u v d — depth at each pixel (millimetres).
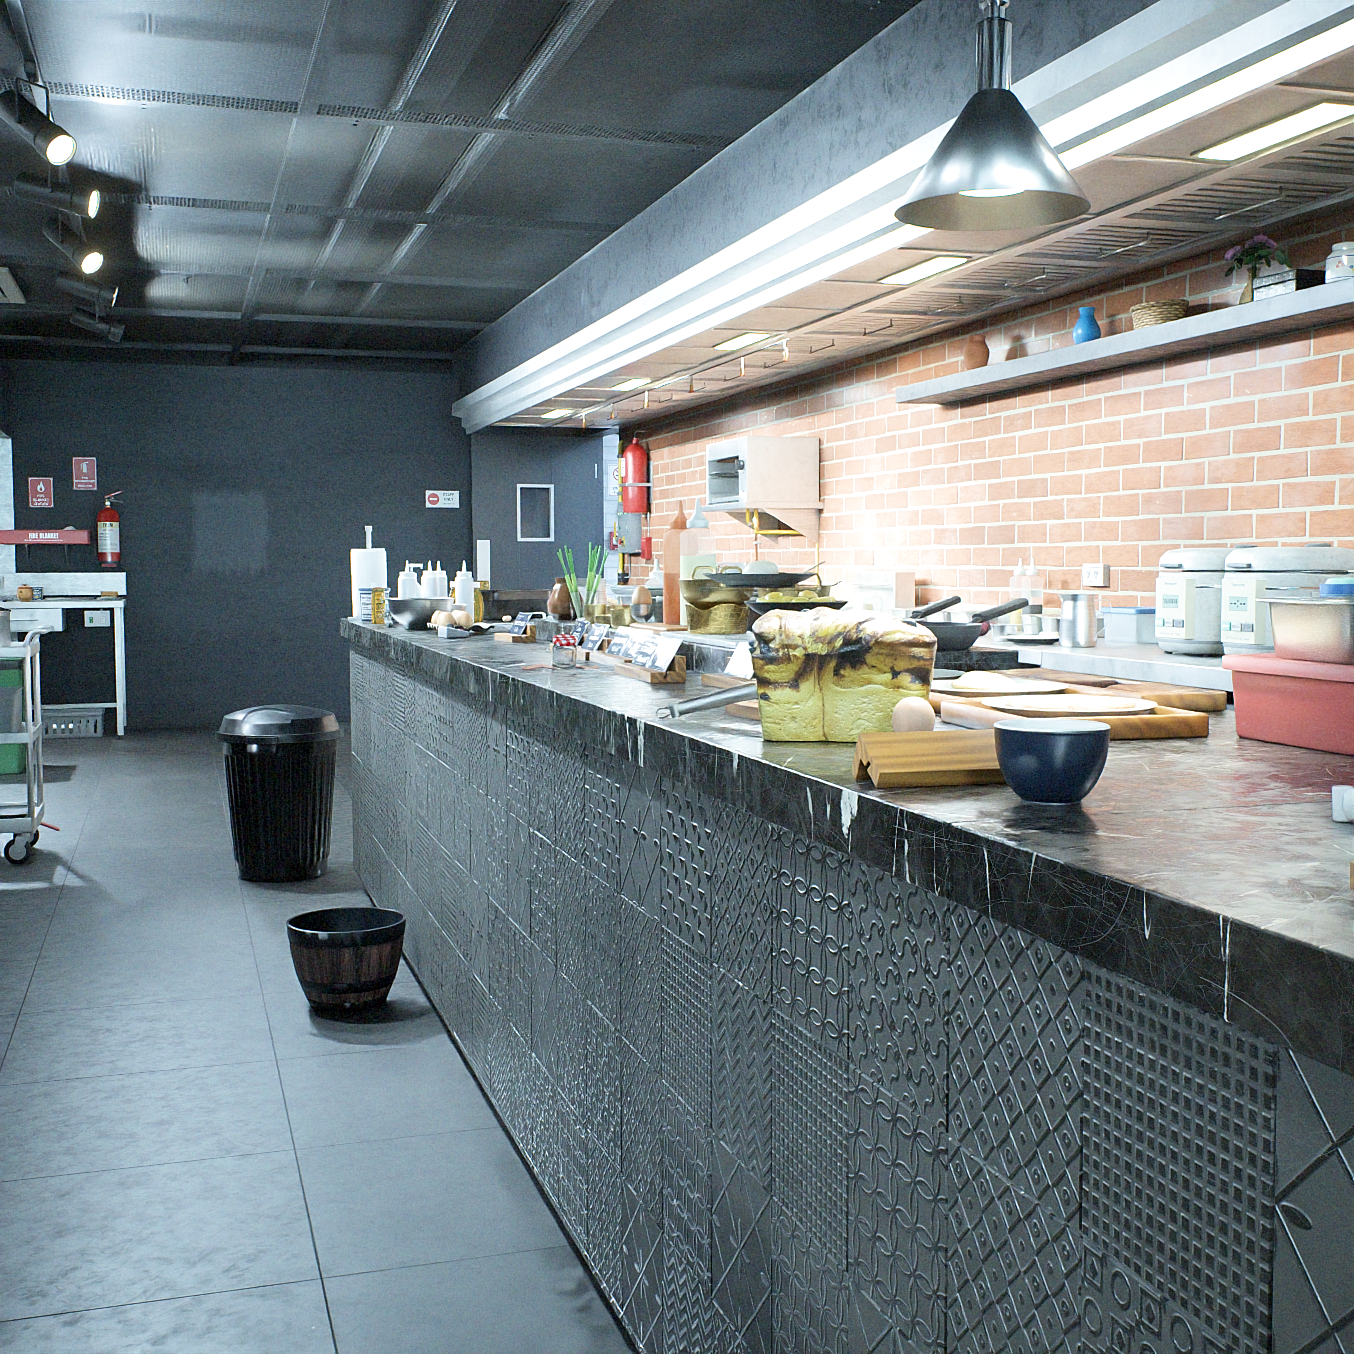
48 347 10892
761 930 1706
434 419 11690
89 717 10645
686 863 1954
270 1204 2906
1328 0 2653
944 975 1298
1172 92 3073
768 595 2622
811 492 7571
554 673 2855
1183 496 4877
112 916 5274
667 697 2345
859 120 4304
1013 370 5453
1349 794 1211
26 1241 2754
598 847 2363
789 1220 1647
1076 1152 1113
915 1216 1361
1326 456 4267
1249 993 880
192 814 7400
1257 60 2856
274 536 11408
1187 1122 988
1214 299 4708
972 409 6136
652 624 3307
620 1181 2287
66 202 5153
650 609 3442
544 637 4055
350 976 4094
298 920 4264
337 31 4171
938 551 6441
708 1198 1901
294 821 5805
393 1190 2967
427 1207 2889
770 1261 1704
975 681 2141
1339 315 4103
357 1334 2417
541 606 5591
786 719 1762
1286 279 4193
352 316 9540
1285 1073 900
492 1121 3330
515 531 11734
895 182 4101
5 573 10809
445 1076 3622
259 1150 3172
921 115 3953
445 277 7724
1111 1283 1074
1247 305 4267
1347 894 955
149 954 4760
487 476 11647
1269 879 1000
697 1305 1953
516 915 2953
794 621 1756
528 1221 2826
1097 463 5321
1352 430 4171
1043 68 3398
